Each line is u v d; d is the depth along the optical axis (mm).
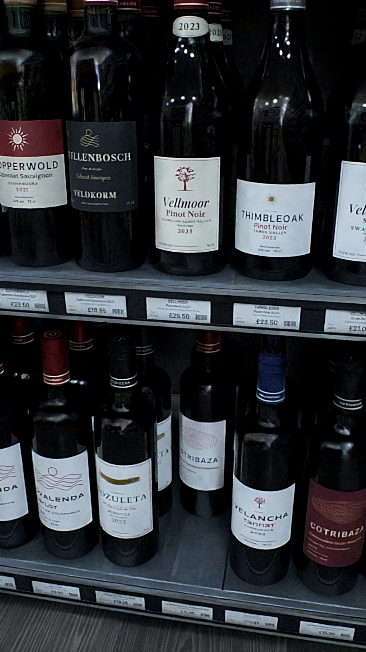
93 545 782
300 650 717
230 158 580
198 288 567
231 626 722
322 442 652
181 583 737
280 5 516
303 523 709
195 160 553
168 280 590
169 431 804
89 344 784
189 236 580
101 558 774
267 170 546
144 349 759
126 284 578
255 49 850
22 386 797
